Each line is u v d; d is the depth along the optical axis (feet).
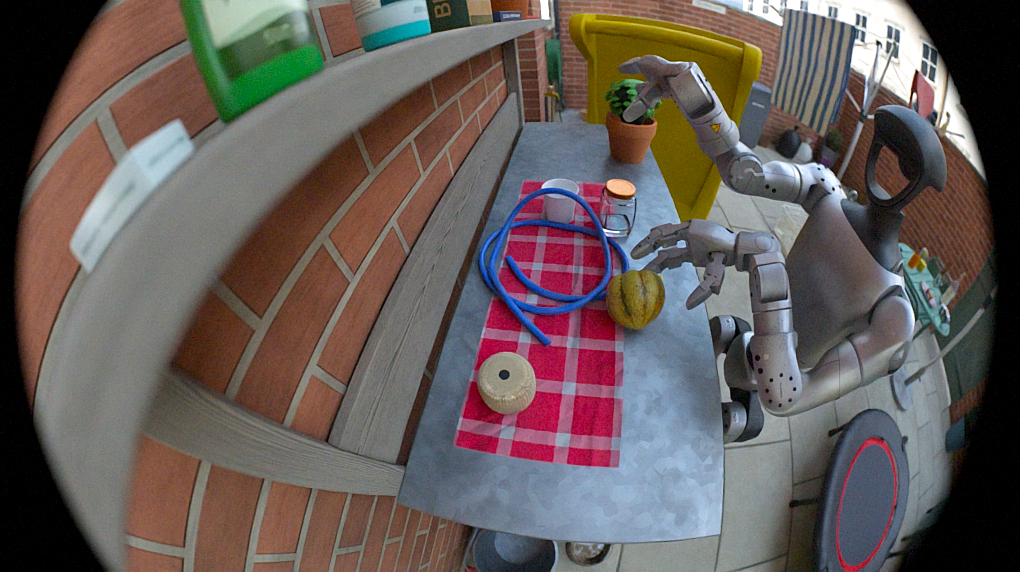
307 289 0.804
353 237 1.009
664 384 1.257
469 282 1.800
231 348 0.523
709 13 5.951
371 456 0.976
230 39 0.167
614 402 1.243
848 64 1.458
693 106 0.935
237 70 0.205
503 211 2.212
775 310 0.849
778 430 2.932
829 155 7.043
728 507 2.488
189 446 0.272
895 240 0.438
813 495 2.000
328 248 0.884
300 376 0.772
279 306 0.693
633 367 1.339
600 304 1.591
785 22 2.523
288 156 0.174
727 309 4.465
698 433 1.071
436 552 1.843
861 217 0.599
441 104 1.536
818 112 2.811
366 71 0.234
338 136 0.224
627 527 0.877
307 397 0.796
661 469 1.009
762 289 0.899
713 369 1.250
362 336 1.108
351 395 0.920
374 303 1.181
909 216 3.084
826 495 1.482
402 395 1.235
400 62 0.284
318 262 0.844
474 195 1.997
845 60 1.457
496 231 2.008
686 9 6.219
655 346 1.390
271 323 0.663
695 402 1.168
